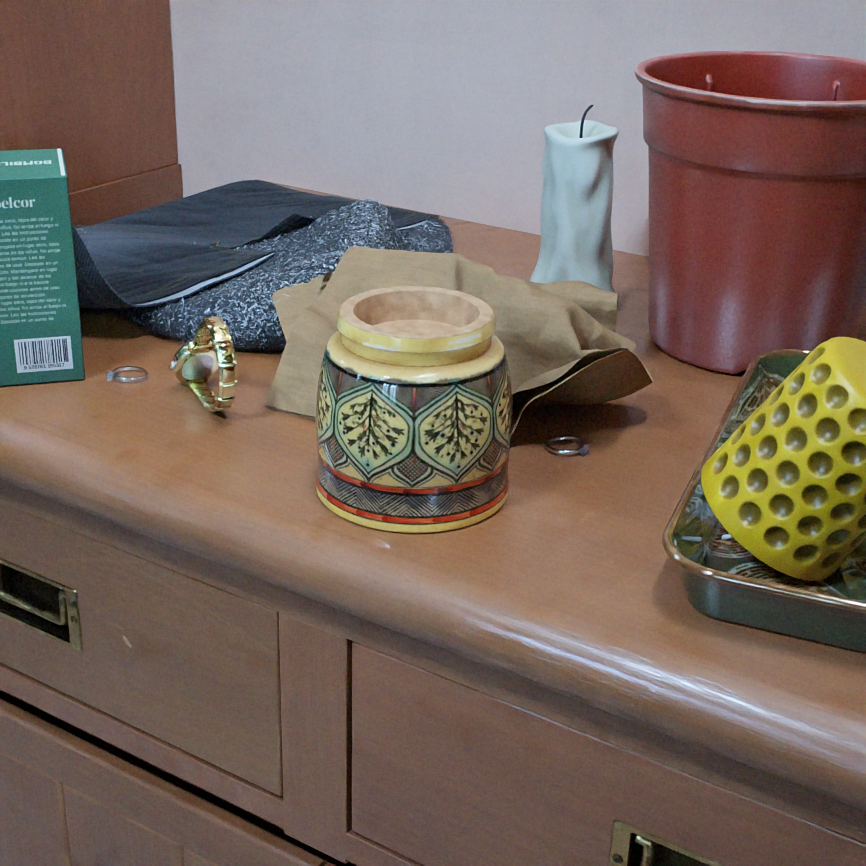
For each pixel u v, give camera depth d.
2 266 0.690
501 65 0.977
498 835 0.604
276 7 1.068
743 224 0.714
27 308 0.703
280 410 0.698
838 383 0.507
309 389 0.695
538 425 0.689
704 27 0.886
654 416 0.704
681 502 0.554
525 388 0.655
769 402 0.542
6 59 0.997
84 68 1.063
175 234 0.959
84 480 0.643
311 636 0.626
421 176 1.048
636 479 0.636
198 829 0.729
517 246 0.978
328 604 0.584
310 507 0.601
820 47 0.850
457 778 0.606
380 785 0.636
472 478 0.580
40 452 0.659
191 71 1.139
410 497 0.574
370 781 0.639
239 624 0.652
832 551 0.534
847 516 0.524
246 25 1.091
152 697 0.711
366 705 0.622
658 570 0.559
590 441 0.673
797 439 0.522
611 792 0.559
